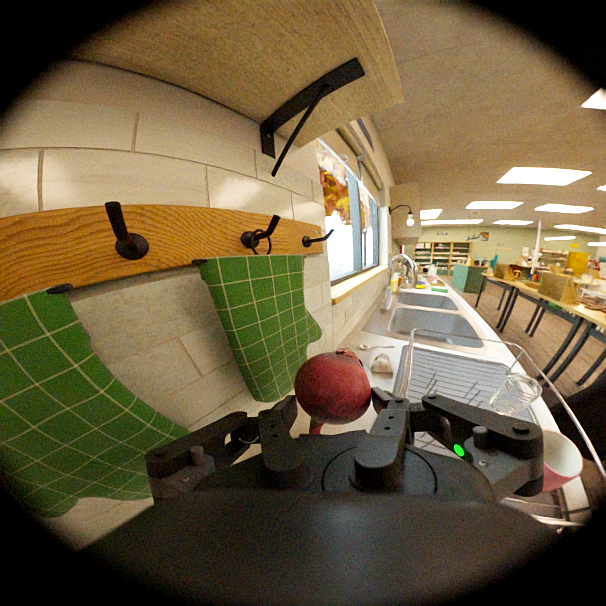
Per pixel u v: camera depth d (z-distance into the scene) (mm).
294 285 192
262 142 157
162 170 83
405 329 827
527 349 919
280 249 209
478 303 2402
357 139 512
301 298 206
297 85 80
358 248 845
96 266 58
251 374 156
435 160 1134
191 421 130
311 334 245
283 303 181
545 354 737
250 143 148
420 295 1032
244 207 166
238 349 141
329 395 83
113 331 78
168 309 118
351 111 125
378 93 87
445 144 825
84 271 51
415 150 1035
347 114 132
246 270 132
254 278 141
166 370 115
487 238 4052
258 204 181
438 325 695
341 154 439
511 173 847
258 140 156
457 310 685
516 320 1495
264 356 165
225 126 112
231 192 147
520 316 1562
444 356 364
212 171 120
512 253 3562
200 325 146
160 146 70
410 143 939
